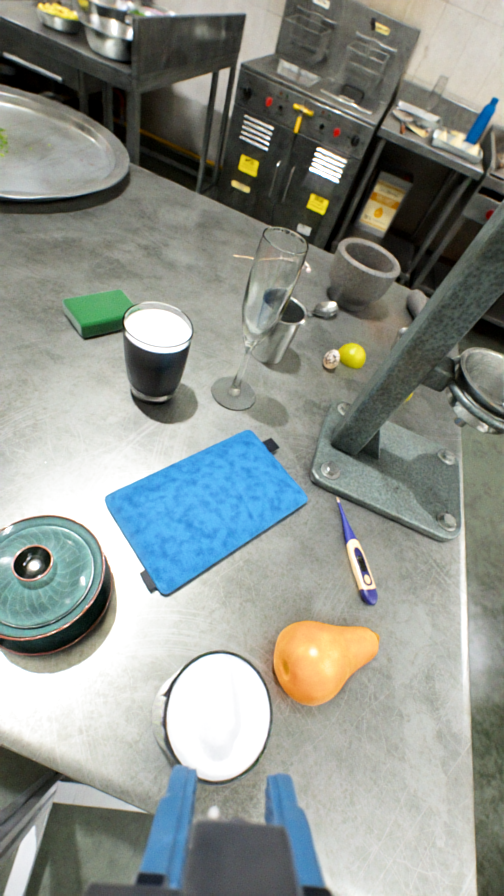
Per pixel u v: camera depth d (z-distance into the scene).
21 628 0.274
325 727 0.341
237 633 0.366
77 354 0.513
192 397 0.522
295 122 2.062
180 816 0.131
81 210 0.716
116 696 0.315
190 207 0.834
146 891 0.094
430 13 2.101
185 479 0.421
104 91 2.254
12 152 0.768
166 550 0.374
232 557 0.408
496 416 0.370
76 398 0.472
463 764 0.352
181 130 2.903
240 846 0.089
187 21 1.582
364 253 0.752
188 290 0.659
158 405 0.499
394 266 0.714
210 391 0.537
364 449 0.519
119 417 0.473
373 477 0.505
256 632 0.371
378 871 0.295
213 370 0.563
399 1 2.107
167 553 0.373
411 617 0.421
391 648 0.396
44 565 0.285
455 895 0.298
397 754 0.343
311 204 2.323
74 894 0.833
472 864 0.312
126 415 0.477
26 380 0.468
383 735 0.349
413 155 2.561
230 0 2.318
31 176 0.735
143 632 0.346
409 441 0.563
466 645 0.419
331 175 2.182
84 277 0.608
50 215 0.681
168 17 1.463
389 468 0.522
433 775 0.341
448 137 2.113
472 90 2.258
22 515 0.377
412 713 0.366
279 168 2.242
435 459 0.556
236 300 0.679
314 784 0.315
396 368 0.396
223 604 0.378
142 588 0.367
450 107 2.310
